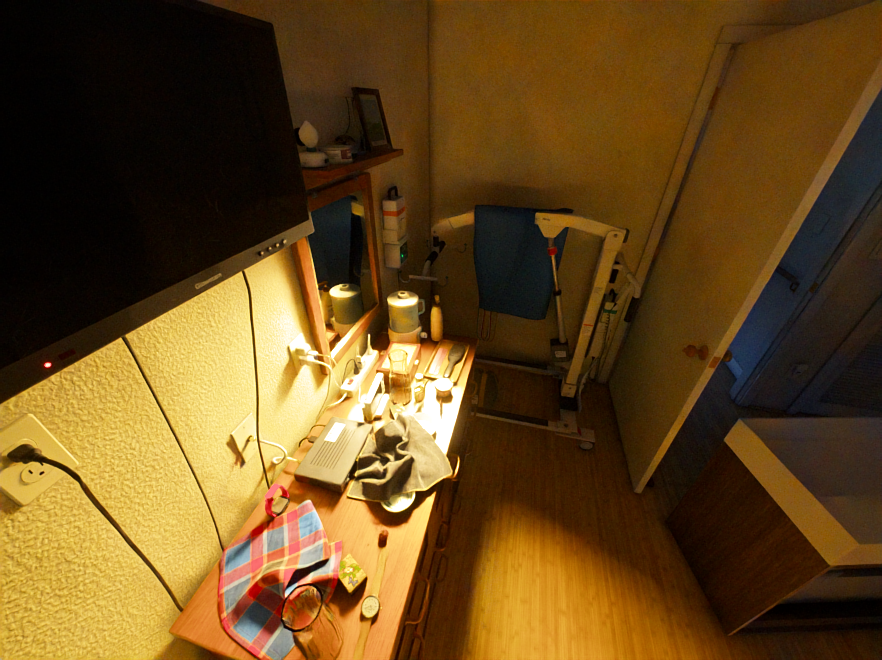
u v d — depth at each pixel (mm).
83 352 408
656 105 1640
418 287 2172
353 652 661
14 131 327
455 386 1299
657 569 1536
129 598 615
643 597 1446
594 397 2454
